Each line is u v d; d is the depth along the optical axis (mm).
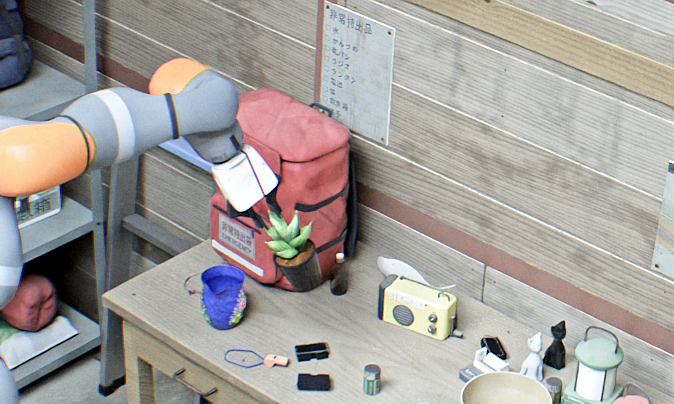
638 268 3094
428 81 3227
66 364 4135
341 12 3287
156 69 3728
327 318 3223
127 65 3789
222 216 3231
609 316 3181
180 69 2682
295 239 2869
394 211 3424
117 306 3148
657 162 2971
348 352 3127
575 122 3047
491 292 3352
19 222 3831
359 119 3375
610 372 2985
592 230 3124
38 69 3830
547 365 3194
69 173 2422
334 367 3074
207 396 3099
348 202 3366
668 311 3091
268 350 3089
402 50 3237
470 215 3300
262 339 3119
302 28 3381
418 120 3283
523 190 3188
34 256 3787
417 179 3350
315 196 3166
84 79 3917
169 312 3149
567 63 2973
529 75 3069
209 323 3113
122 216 3859
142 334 3153
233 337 3108
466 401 2915
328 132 3165
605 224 3099
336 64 3353
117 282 3917
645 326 3136
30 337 3971
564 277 3214
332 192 3211
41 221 3894
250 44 3497
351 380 3044
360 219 3502
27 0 3943
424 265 3438
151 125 2576
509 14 3008
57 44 3927
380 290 3209
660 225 3015
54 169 2383
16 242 2413
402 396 3024
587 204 3106
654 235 3039
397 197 3406
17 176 2345
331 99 3402
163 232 3839
